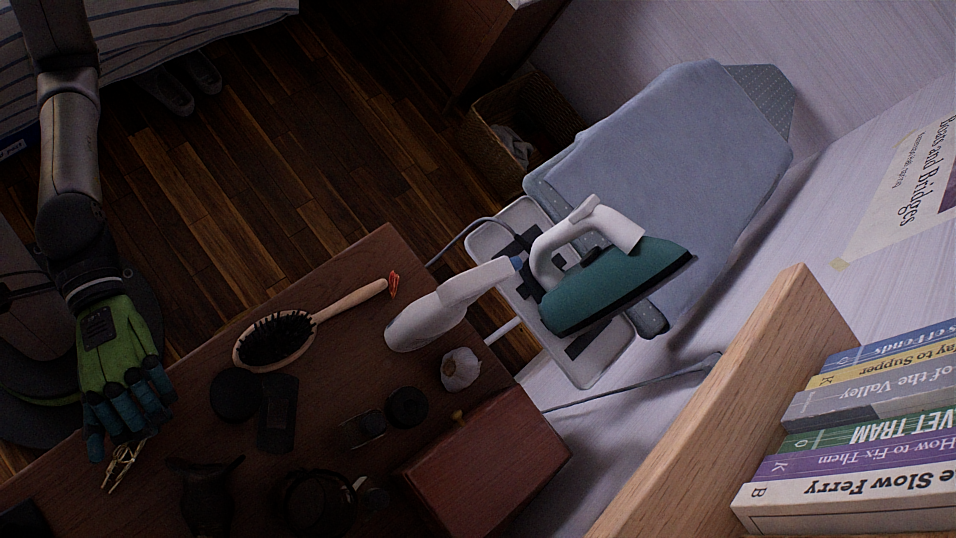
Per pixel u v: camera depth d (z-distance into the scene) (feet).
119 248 4.861
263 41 6.173
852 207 3.168
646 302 3.226
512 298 2.938
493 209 6.603
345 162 6.068
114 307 1.702
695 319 3.594
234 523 2.091
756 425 0.989
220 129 5.630
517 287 2.966
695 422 0.940
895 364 0.906
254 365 2.228
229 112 5.731
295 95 6.102
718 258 3.572
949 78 3.772
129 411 1.606
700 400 0.994
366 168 6.141
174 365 2.206
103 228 1.778
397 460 2.430
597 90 6.551
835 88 4.684
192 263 5.090
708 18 5.175
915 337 0.944
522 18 5.579
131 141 5.217
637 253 2.415
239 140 5.674
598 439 2.993
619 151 3.556
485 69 6.252
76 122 2.016
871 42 4.260
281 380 2.336
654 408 2.828
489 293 6.209
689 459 0.906
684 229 3.549
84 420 1.595
